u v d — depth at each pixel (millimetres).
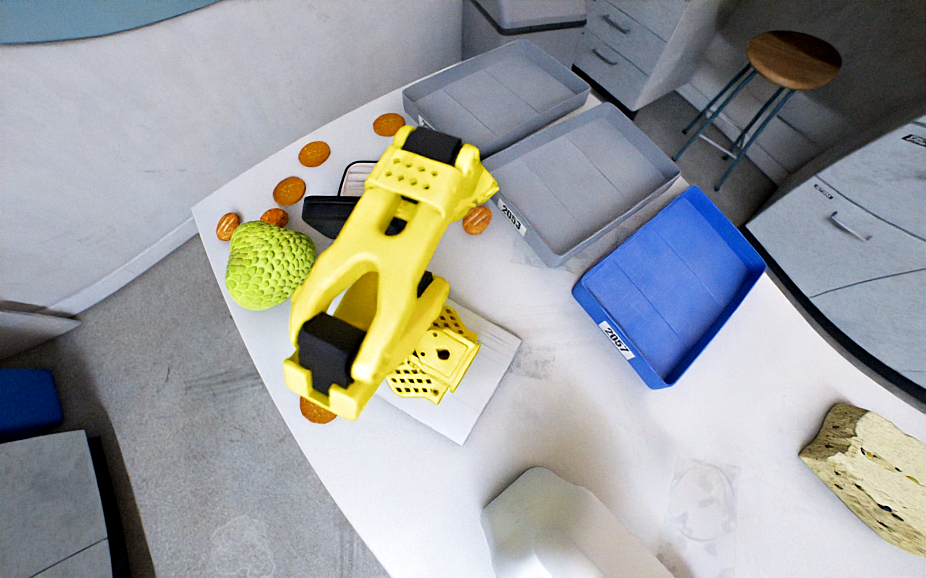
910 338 1107
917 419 389
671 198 499
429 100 544
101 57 810
